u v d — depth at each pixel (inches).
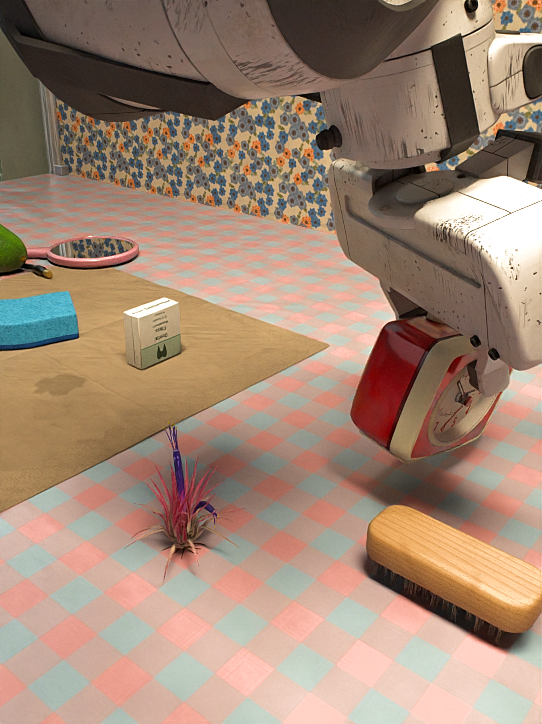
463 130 13.24
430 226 13.58
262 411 22.45
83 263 34.13
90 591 15.42
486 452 20.50
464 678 13.52
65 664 13.70
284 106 39.87
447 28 12.37
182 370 24.88
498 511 18.07
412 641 14.30
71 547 16.67
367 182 16.38
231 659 13.85
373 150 13.65
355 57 10.02
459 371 16.45
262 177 42.53
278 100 39.99
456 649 14.13
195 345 26.75
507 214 12.87
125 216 43.46
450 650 14.11
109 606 15.04
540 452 20.54
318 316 29.53
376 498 18.50
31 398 22.96
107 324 28.43
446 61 12.57
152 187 48.92
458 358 16.06
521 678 13.53
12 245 32.81
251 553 16.56
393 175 16.60
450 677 13.53
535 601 13.54
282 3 9.12
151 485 18.89
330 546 16.81
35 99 62.82
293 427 21.61
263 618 14.79
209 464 19.79
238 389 23.68
